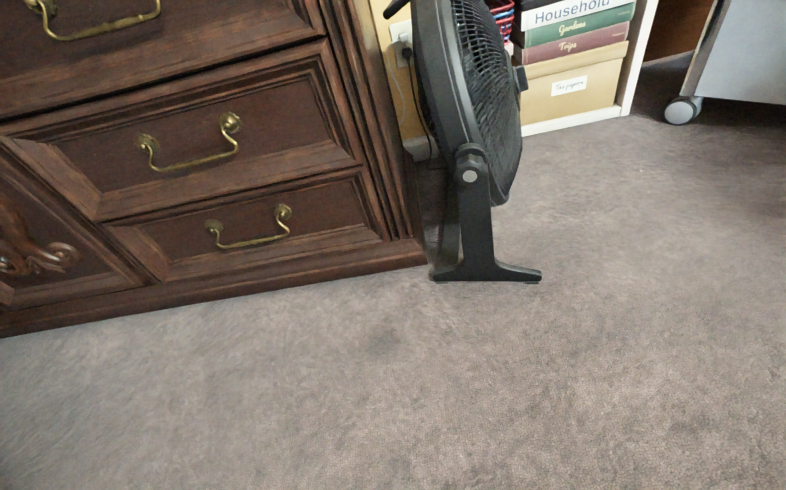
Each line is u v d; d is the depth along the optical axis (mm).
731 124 963
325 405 663
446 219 929
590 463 510
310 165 671
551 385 595
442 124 569
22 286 940
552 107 1108
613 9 936
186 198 711
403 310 776
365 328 766
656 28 1208
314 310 835
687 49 1255
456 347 685
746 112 984
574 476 504
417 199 982
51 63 577
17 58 573
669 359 583
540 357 633
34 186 710
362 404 648
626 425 532
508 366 635
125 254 861
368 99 614
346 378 692
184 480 627
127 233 803
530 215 892
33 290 941
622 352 607
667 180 869
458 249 846
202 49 547
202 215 793
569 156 1027
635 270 713
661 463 494
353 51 557
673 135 986
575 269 748
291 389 703
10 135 621
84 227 787
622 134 1043
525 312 704
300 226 820
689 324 615
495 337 681
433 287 802
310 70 566
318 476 580
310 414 657
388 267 860
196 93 578
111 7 526
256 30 534
